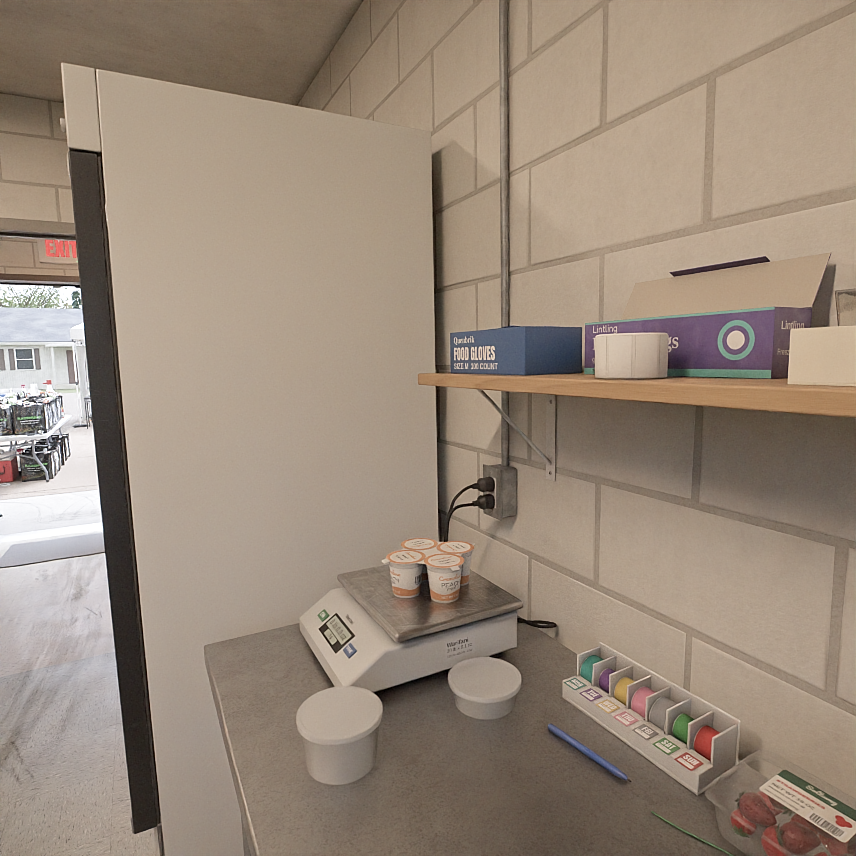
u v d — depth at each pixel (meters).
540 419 1.156
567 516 1.104
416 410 1.419
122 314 1.093
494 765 0.754
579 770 0.741
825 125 0.648
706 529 0.830
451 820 0.665
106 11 1.810
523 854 0.617
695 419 0.835
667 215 0.849
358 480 1.363
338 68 2.027
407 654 0.919
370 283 1.327
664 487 0.893
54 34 1.929
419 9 1.472
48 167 2.436
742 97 0.732
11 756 2.066
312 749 0.792
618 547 0.989
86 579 3.777
